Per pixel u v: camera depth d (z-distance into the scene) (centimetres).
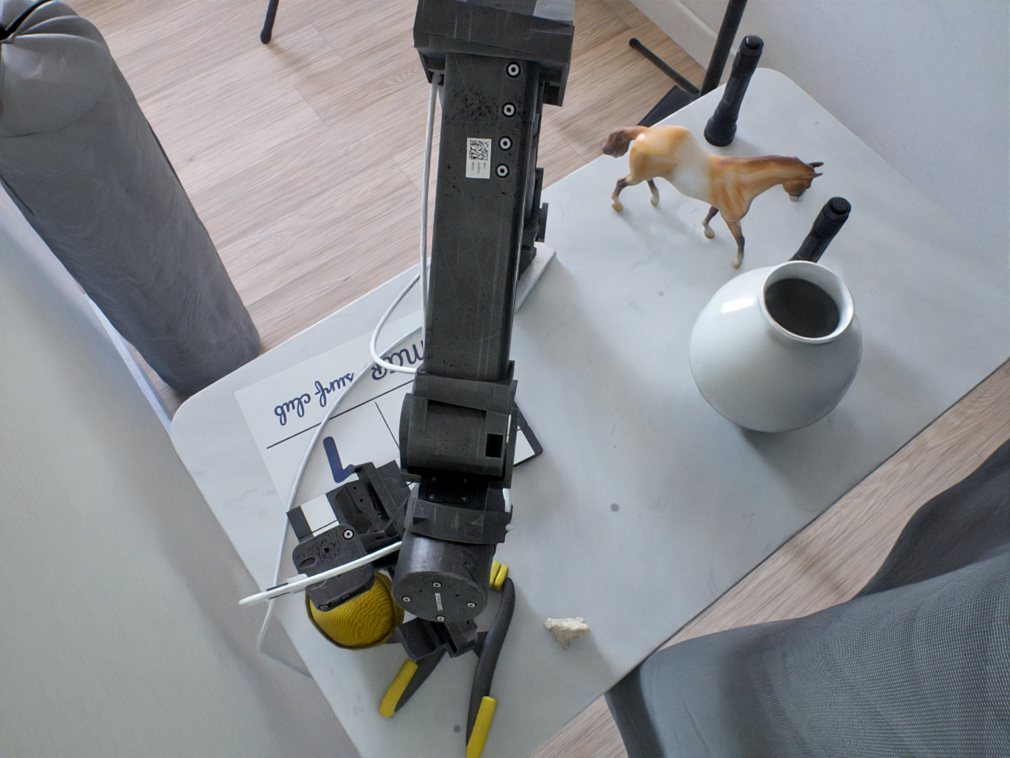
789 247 91.3
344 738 117.2
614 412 82.1
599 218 92.3
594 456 80.0
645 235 91.4
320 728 102.3
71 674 40.0
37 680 36.1
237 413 80.9
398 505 68.9
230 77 195.0
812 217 93.2
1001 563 25.6
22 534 45.6
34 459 56.9
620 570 75.3
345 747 112.6
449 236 47.6
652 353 85.1
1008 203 154.0
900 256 91.2
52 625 41.6
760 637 45.4
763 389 70.2
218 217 177.7
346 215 178.9
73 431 74.2
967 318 88.0
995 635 24.0
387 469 77.3
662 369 84.3
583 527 76.9
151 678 51.3
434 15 43.9
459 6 43.8
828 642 34.9
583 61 200.5
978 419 162.2
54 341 94.3
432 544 51.6
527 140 46.2
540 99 53.5
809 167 77.2
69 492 60.2
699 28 194.4
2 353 67.2
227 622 87.4
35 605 41.1
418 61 199.0
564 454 80.0
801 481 79.5
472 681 70.8
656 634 73.0
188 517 107.5
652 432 81.3
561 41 43.9
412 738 68.8
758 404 71.5
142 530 75.8
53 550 48.9
